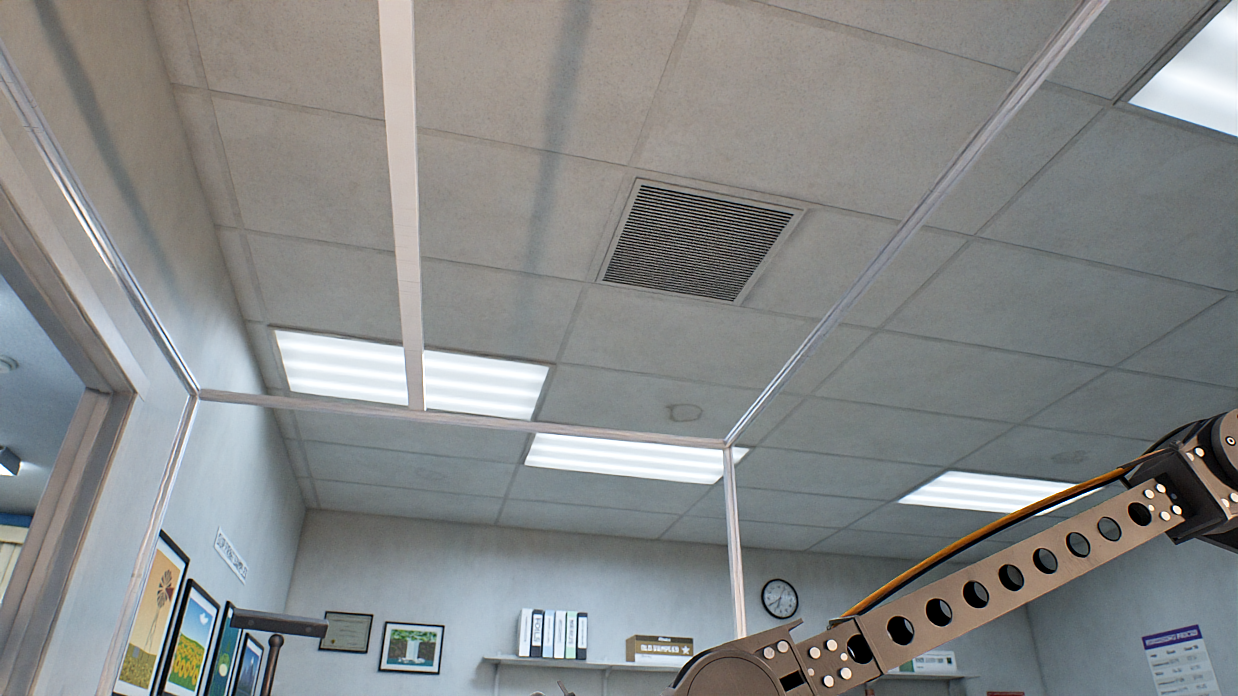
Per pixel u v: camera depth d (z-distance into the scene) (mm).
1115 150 2110
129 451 2016
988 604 420
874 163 2183
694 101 1995
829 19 1769
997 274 2644
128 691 2167
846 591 5689
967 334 2998
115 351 1826
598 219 2419
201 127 2080
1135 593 5047
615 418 3716
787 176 2237
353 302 2849
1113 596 5218
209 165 2212
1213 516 445
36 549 1738
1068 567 434
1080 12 744
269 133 2102
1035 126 2042
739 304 2833
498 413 3656
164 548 2351
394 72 848
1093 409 3585
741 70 1905
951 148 2123
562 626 4753
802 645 402
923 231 2446
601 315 2910
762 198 2319
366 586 4847
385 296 2812
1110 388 3393
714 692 363
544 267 2646
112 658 1263
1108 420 3693
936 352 3125
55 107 1422
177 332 2262
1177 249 2498
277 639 1303
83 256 1624
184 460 2475
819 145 2125
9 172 1288
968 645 5711
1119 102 1943
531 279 2709
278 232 2487
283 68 1906
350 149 2157
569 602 5129
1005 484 4456
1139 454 4078
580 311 2887
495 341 3088
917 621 412
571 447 4010
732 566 1583
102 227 1077
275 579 4254
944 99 1970
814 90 1956
